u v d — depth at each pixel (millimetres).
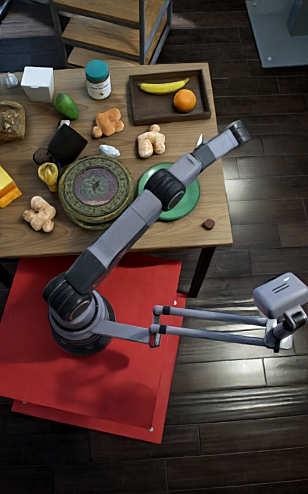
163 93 1594
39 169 1396
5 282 1750
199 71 1619
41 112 1587
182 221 1445
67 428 1934
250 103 2529
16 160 1519
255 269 2191
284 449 1909
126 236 1119
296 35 2687
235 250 2224
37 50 2655
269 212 2296
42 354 1453
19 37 2691
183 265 2196
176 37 2694
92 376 1431
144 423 1383
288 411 1964
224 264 2199
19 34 2700
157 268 1557
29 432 1926
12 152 1530
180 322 2086
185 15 2758
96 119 1538
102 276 1135
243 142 1244
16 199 1469
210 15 2760
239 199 2320
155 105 1594
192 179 1163
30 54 2644
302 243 2239
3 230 1431
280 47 2659
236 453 1903
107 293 1525
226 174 2370
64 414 1942
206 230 1435
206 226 1421
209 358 2043
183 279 2171
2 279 1714
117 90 1622
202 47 2668
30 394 1409
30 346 1462
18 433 1924
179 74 1622
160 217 1425
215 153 1186
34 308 1506
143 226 1124
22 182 1490
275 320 1007
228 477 1870
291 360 2041
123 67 1658
